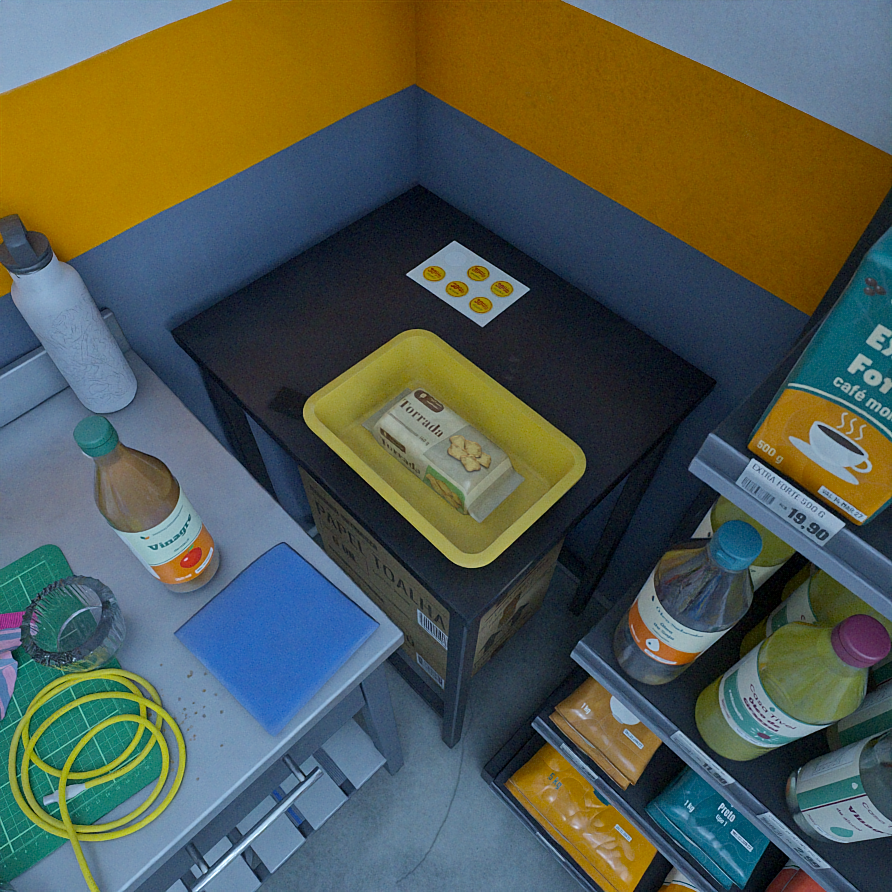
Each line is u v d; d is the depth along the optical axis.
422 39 0.970
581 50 0.796
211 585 0.753
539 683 1.535
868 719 0.599
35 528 0.787
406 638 1.460
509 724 1.486
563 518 0.805
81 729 0.665
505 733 1.476
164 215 0.868
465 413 0.879
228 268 0.998
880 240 0.321
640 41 0.737
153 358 1.000
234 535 0.786
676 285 0.904
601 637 0.728
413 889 1.314
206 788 0.642
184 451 0.847
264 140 0.906
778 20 0.625
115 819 0.625
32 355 0.838
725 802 0.863
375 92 0.990
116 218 0.823
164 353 1.009
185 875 1.317
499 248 1.058
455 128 1.032
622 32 0.746
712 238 0.820
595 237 0.958
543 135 0.916
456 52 0.939
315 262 1.035
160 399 0.891
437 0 0.907
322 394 0.811
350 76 0.940
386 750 1.180
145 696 0.687
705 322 0.905
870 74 0.597
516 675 1.544
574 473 0.756
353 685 0.712
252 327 0.961
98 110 0.729
